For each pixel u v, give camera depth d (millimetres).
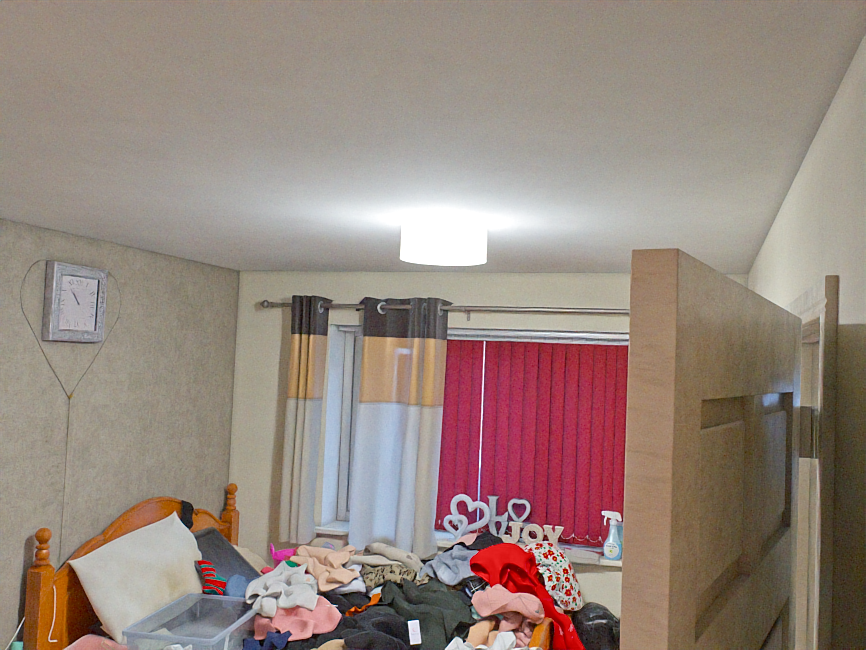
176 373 4424
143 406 4168
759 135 1724
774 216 2596
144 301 4155
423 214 2817
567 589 4034
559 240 3273
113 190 2617
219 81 1522
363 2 1159
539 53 1321
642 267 698
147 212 3010
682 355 699
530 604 3503
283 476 4624
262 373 4916
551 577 4004
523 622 3525
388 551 4184
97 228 3467
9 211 3117
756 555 1055
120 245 3974
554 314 4404
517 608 3476
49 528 3583
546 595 3888
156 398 4266
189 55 1394
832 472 1367
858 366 1180
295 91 1561
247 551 4645
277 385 4881
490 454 4571
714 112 1584
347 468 4943
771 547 1190
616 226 2897
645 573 681
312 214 2908
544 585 4100
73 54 1413
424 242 2786
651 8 1140
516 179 2226
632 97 1516
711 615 845
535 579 3886
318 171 2228
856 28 1177
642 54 1307
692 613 743
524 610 3477
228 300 4892
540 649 3244
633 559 687
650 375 689
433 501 4466
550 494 4468
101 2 1195
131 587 3649
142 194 2664
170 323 4363
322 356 4753
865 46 1189
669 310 685
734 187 2214
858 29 1180
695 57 1311
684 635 717
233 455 4943
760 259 3265
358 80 1485
